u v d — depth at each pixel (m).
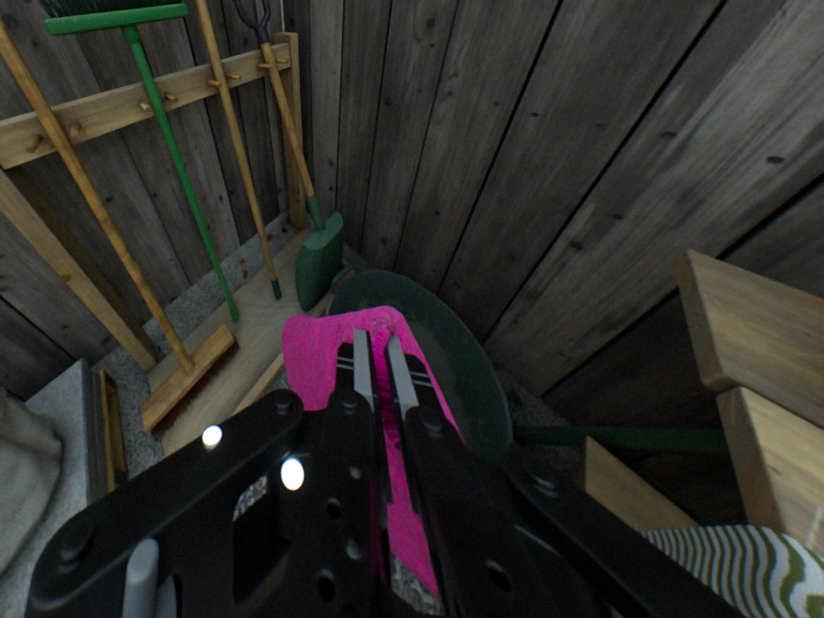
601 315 0.507
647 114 0.376
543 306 0.587
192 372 0.750
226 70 0.691
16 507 0.442
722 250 0.367
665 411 0.482
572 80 0.423
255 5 0.843
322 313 0.922
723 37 0.311
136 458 0.693
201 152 0.878
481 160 0.578
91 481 0.543
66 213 0.652
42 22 0.514
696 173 0.361
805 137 0.294
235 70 0.711
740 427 0.227
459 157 0.615
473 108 0.553
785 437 0.213
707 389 0.428
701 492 0.483
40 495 0.476
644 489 0.431
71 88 0.579
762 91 0.304
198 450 0.055
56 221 0.567
